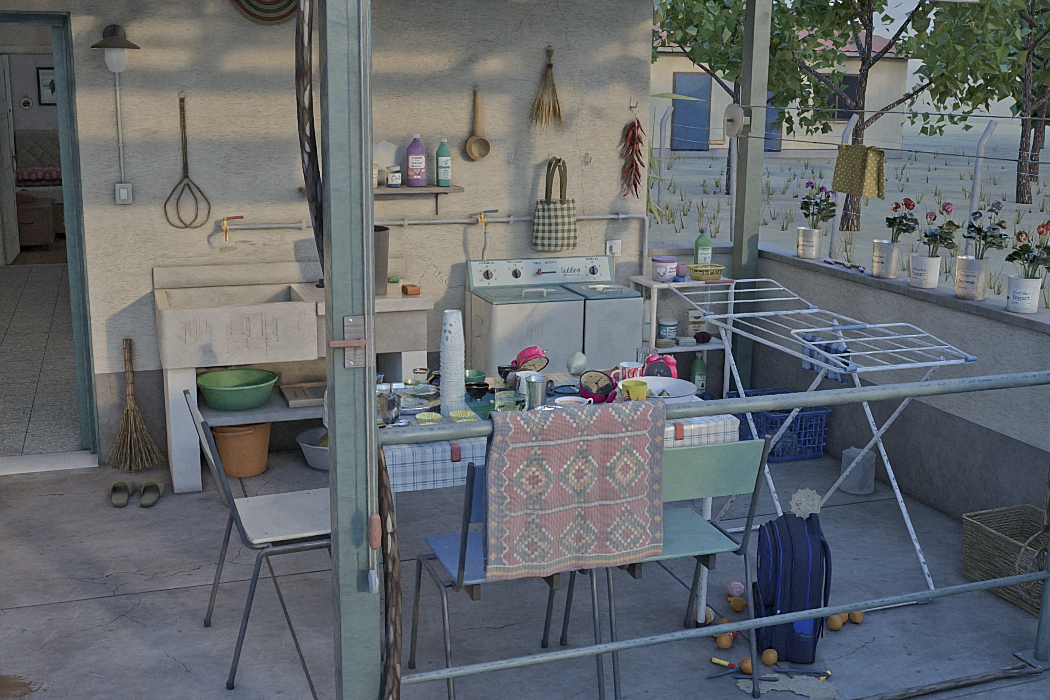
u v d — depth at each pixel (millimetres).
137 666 3560
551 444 2867
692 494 3225
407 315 5257
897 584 4240
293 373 5656
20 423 6084
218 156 5316
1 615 3881
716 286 6354
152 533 4623
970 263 4731
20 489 5094
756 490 3288
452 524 4770
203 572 4262
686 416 3008
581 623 3902
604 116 5917
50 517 4772
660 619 3939
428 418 3604
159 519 4773
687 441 3622
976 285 4744
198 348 4921
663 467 3147
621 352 5646
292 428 5713
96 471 5349
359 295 2609
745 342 6260
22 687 3419
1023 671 3546
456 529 4717
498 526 2874
